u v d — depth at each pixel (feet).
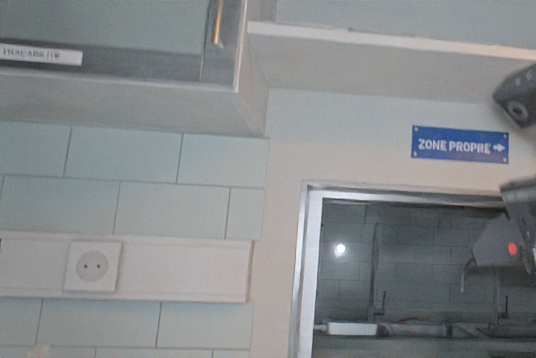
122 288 2.939
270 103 3.411
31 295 2.871
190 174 3.235
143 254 2.988
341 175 3.392
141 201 3.165
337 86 3.338
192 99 2.591
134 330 3.031
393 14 3.651
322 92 3.475
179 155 3.247
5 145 3.113
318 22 3.561
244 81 2.583
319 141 3.412
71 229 3.081
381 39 2.655
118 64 2.319
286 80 3.262
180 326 3.070
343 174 3.395
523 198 1.519
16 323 2.951
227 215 3.222
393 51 2.726
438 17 3.696
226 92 2.451
